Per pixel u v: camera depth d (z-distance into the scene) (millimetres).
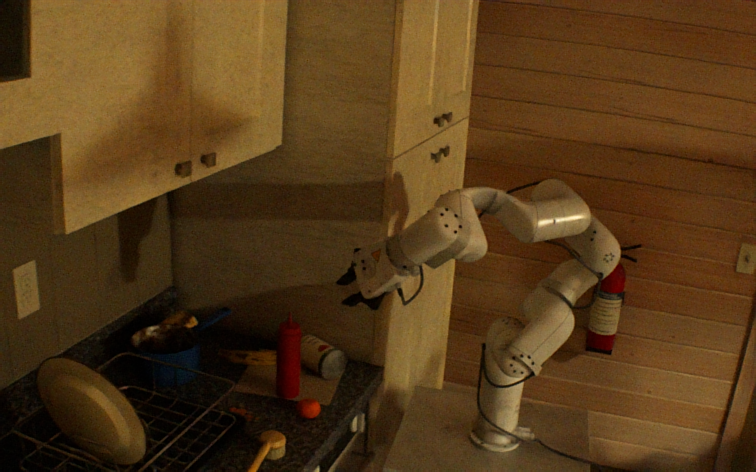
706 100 2614
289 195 1929
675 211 2764
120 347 1899
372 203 1862
